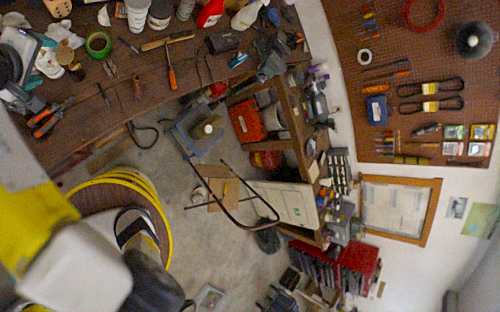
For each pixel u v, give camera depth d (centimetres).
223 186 132.4
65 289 7.3
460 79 57.1
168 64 60.4
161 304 13.2
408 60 80.3
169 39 57.7
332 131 162.5
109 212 48.2
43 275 6.0
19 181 6.5
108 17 40.3
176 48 61.7
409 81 86.7
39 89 28.5
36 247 6.0
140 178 95.0
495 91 43.8
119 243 37.1
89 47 37.3
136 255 15.6
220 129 131.7
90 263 9.3
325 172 163.0
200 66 70.3
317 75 144.6
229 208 136.9
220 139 183.4
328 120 126.6
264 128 170.3
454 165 78.5
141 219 44.2
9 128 6.8
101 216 46.0
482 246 72.2
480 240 73.3
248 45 88.2
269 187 178.2
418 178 109.6
